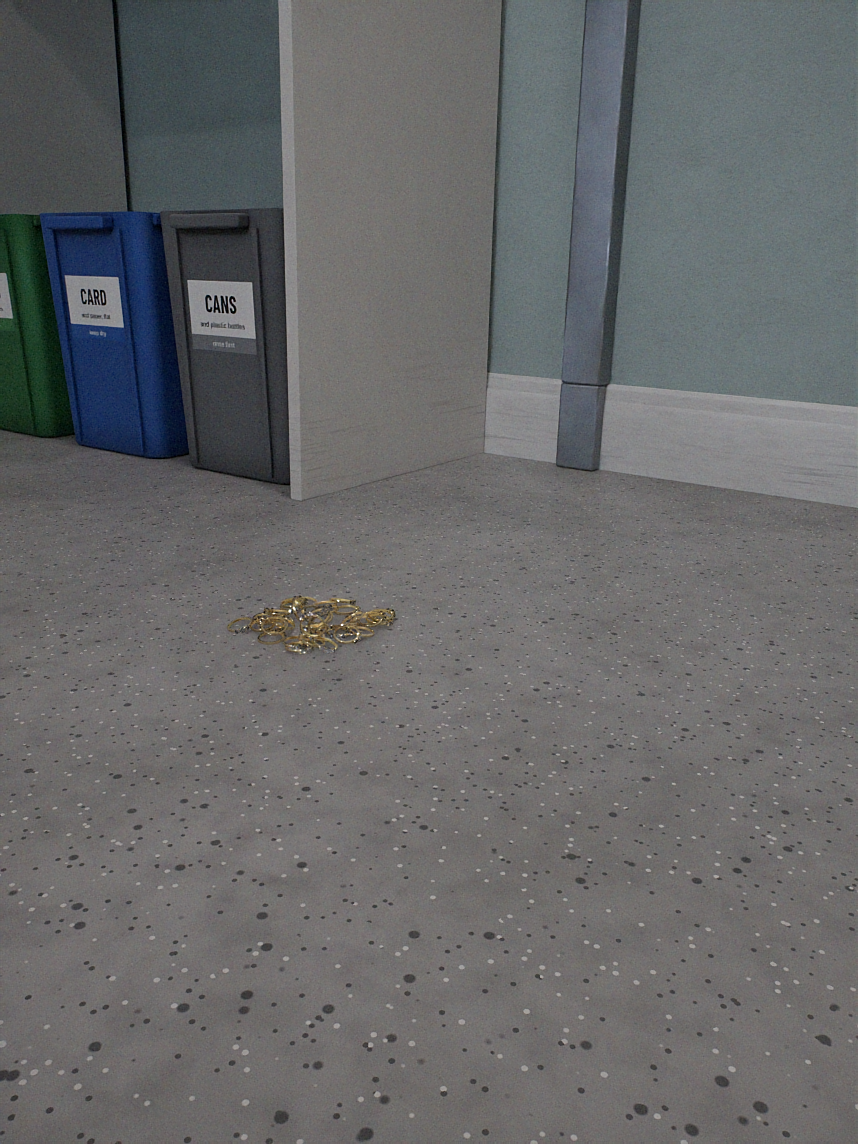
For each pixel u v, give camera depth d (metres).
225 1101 0.306
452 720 0.570
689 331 1.215
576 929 0.390
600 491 1.186
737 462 1.205
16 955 0.368
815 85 1.065
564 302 1.306
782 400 1.166
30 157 1.575
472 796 0.488
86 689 0.599
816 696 0.615
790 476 1.171
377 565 0.866
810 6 1.049
